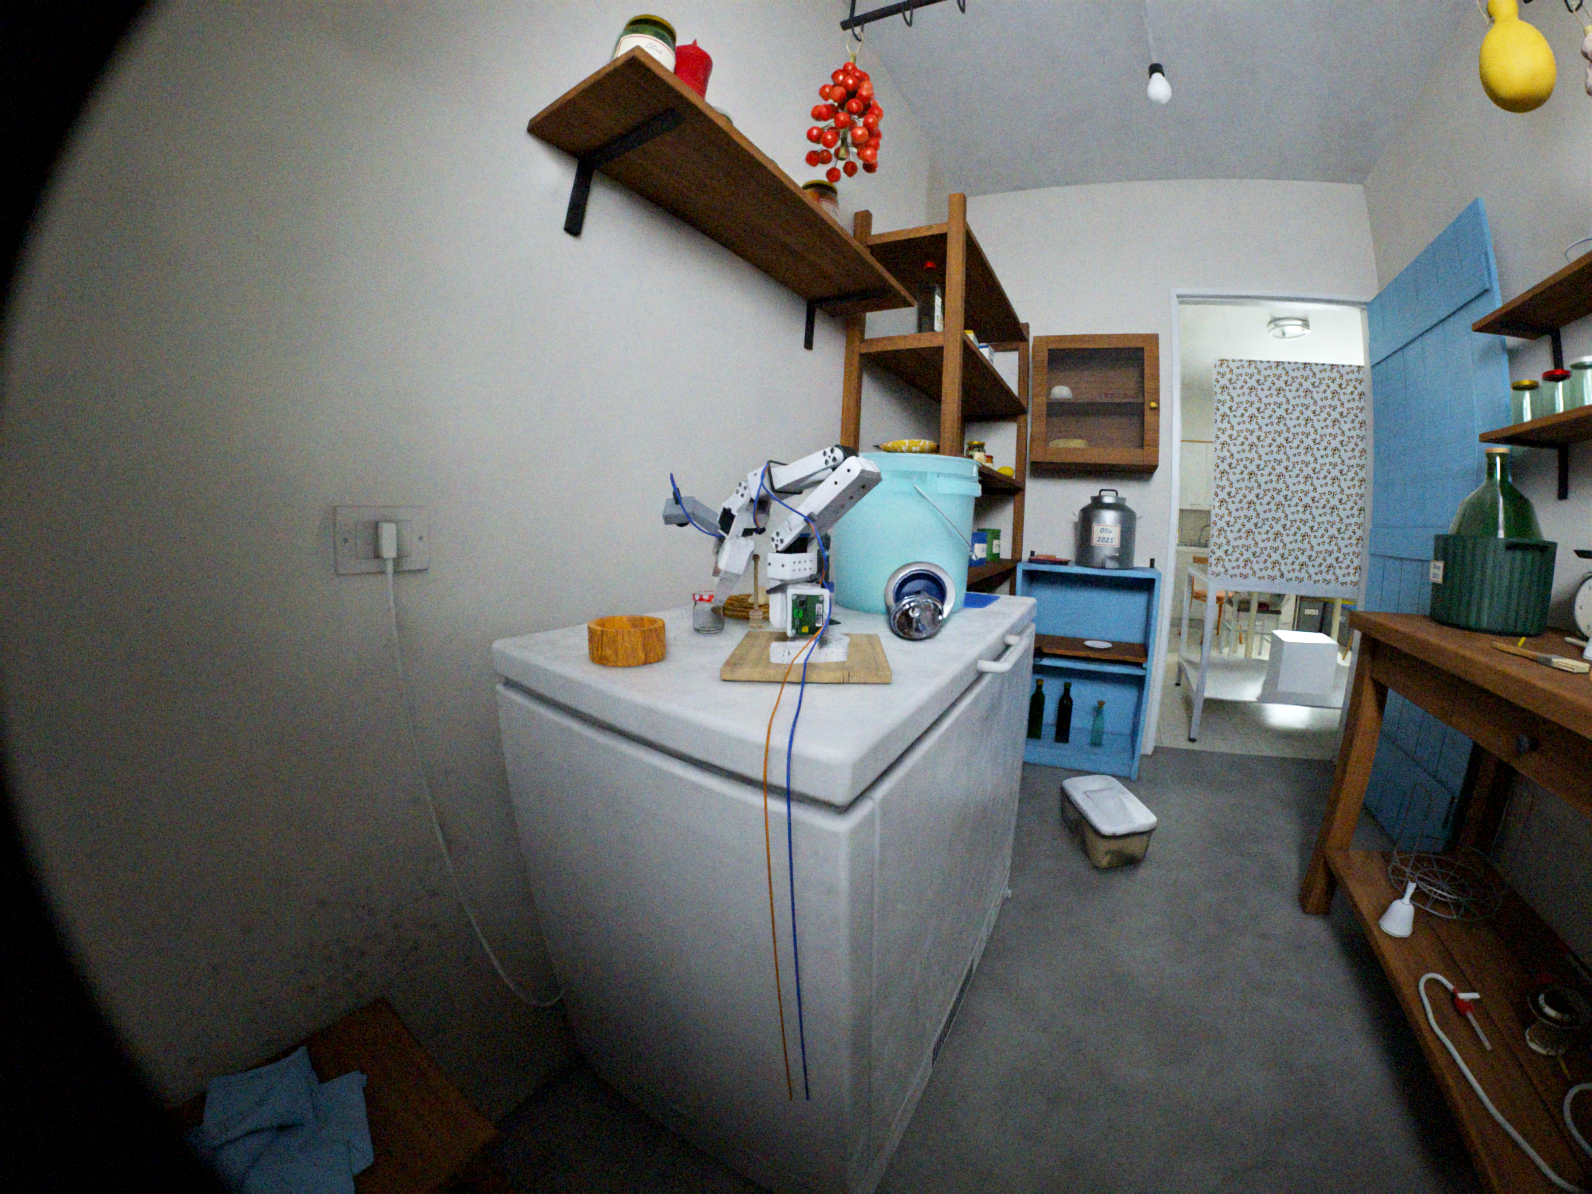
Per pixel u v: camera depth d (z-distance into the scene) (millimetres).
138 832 192
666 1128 553
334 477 407
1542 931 553
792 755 378
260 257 291
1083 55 1371
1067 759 2069
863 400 1602
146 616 228
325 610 403
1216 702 2844
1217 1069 667
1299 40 1072
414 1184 192
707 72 644
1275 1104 561
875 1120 457
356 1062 276
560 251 642
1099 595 2229
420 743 503
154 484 233
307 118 286
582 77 590
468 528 572
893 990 482
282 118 263
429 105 406
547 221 610
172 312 224
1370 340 1722
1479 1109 308
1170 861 1384
